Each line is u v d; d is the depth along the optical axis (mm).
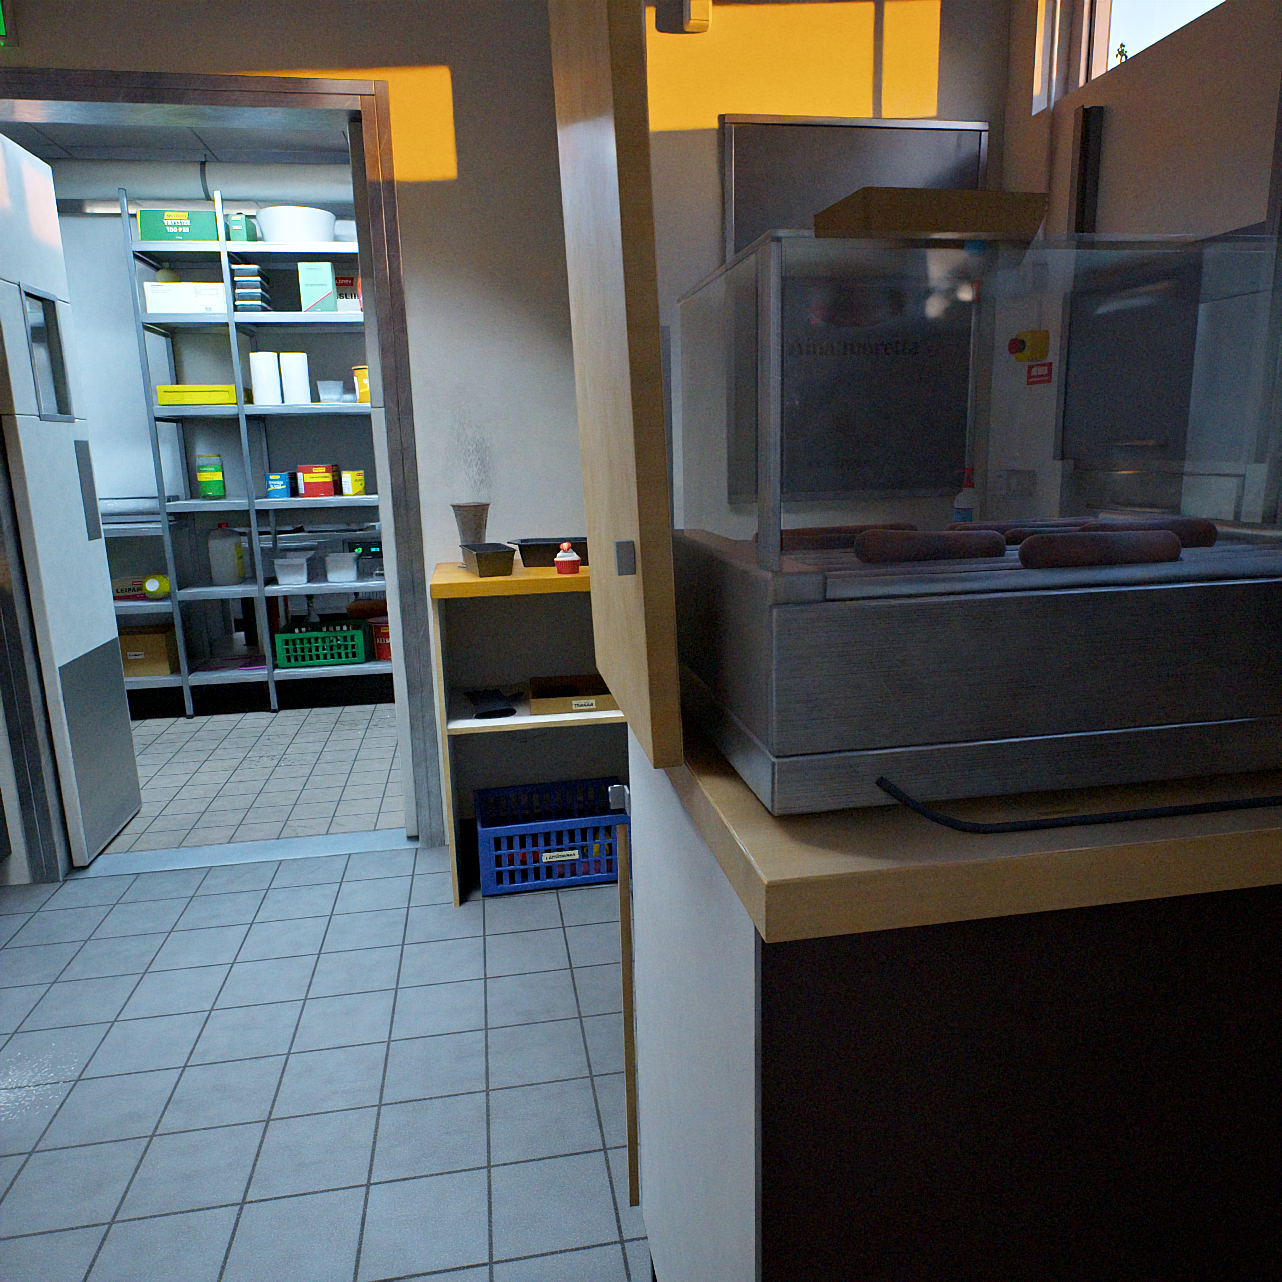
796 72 2375
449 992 2151
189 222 4065
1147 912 706
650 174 738
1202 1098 752
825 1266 721
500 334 2682
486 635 2847
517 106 2572
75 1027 2055
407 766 2944
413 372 2662
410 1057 1924
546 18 2541
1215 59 1791
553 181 2625
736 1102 758
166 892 2681
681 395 2487
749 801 761
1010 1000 701
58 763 2763
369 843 2970
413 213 2580
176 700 4790
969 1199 732
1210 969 727
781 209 2430
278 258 4399
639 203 740
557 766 2968
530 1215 1520
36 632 2682
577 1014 2055
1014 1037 708
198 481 4331
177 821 3200
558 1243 1465
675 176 2375
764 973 660
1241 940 727
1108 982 713
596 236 871
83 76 2376
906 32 2402
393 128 2530
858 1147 704
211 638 5162
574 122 944
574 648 2902
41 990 2201
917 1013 689
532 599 2849
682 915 937
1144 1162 755
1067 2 2329
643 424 775
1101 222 2137
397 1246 1467
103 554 3101
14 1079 1887
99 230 4354
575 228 1015
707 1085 867
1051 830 691
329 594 6617
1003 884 653
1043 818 712
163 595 4402
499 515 2782
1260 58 1691
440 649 2402
